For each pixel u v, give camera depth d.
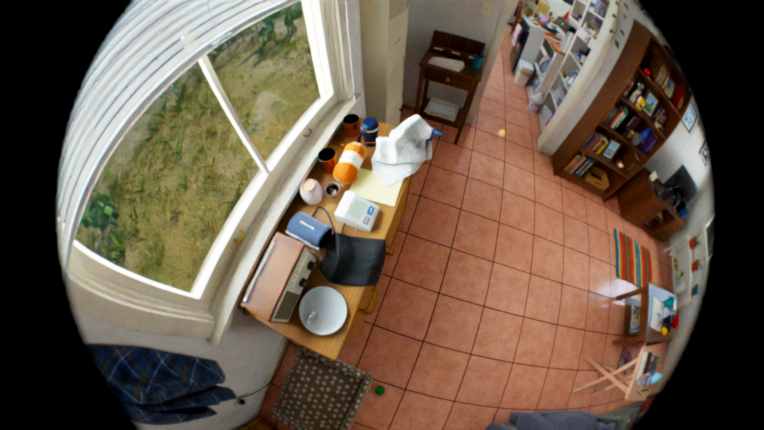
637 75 0.862
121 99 0.175
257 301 0.596
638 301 1.192
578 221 1.723
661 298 0.900
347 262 0.792
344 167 0.902
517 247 1.616
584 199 1.840
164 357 0.382
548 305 1.395
